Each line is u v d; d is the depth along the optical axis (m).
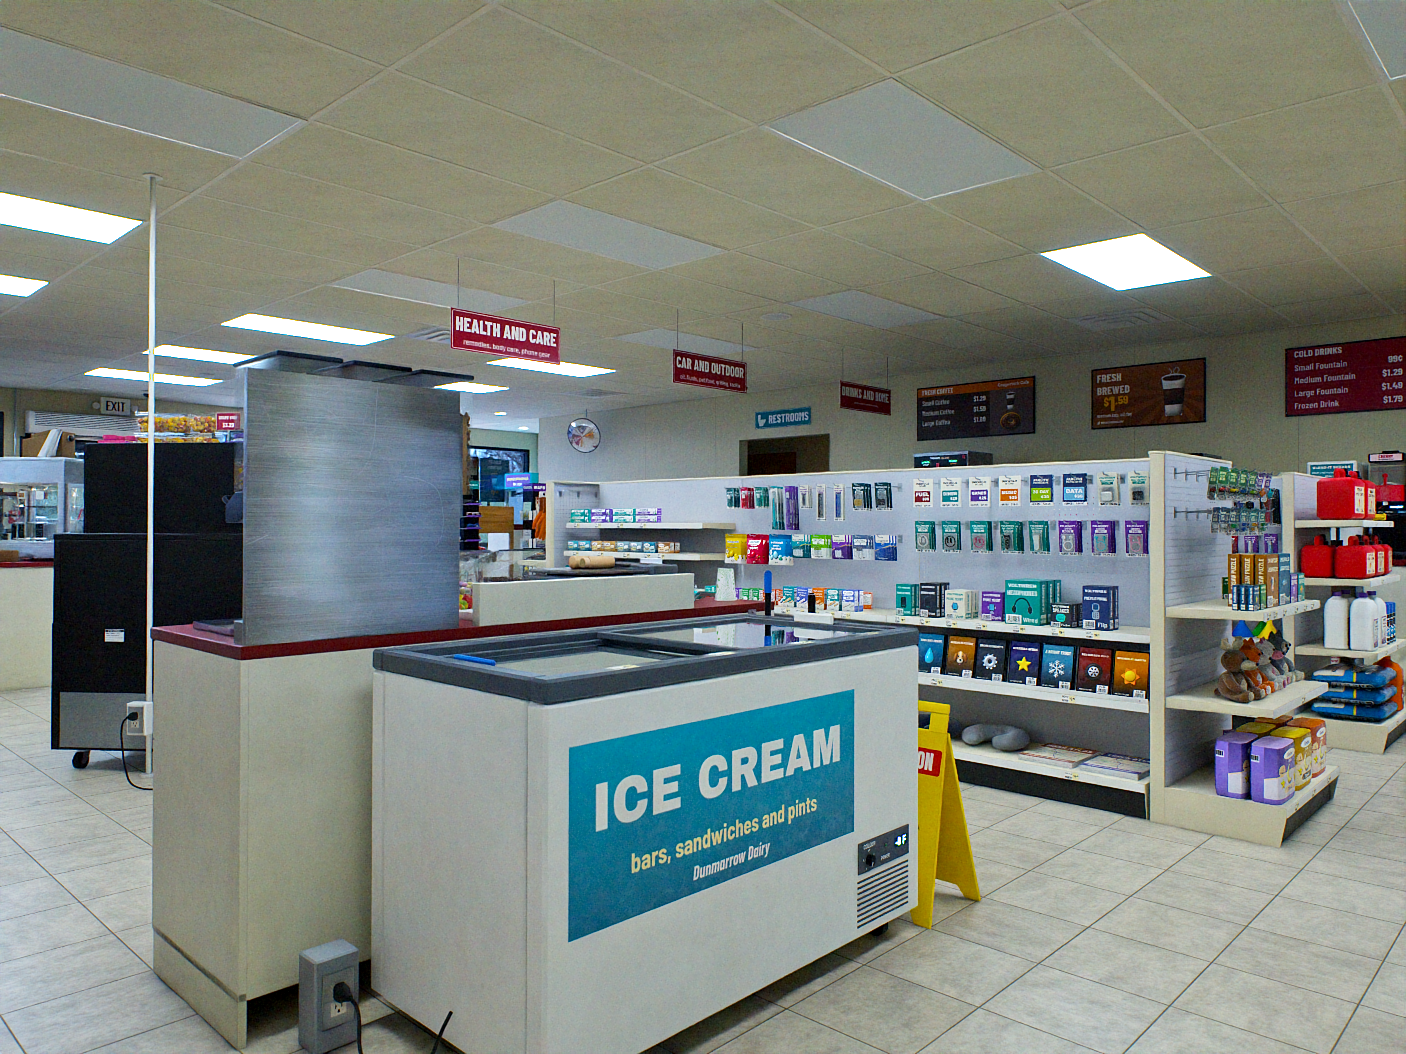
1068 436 8.772
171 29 3.081
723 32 3.089
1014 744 4.230
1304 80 3.408
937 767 2.828
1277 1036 2.155
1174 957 2.550
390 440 2.344
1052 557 4.401
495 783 1.877
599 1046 1.863
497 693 1.881
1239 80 3.410
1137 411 8.344
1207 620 4.059
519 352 5.991
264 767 2.125
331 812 2.235
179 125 3.814
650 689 1.969
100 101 3.600
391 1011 2.254
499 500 16.079
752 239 5.318
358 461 2.285
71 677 4.425
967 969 2.477
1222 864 3.255
